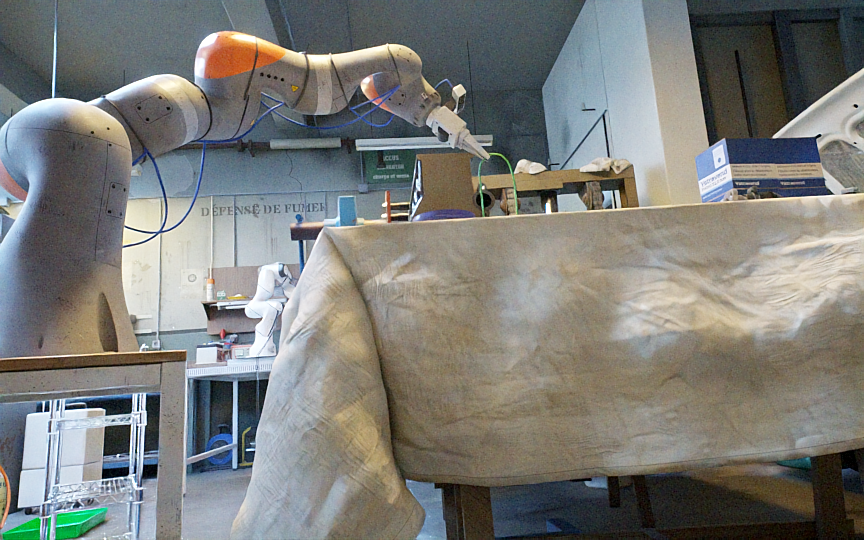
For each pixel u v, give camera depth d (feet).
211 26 16.917
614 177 12.451
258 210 20.019
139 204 19.774
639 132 13.902
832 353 2.703
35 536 9.112
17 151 3.132
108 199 3.211
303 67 4.463
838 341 2.702
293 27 17.166
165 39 17.391
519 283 2.905
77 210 3.098
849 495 8.269
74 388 2.619
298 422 2.593
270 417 2.688
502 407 2.714
